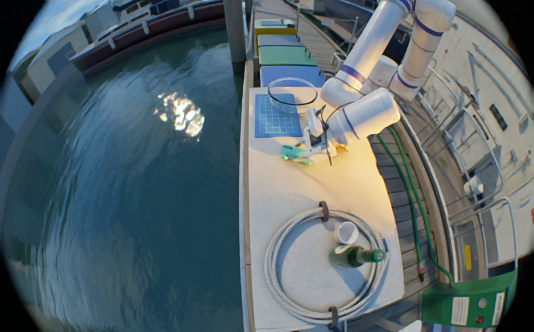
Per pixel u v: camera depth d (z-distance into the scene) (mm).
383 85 823
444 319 434
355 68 440
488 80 639
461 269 784
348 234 446
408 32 1233
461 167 1375
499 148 722
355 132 398
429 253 1019
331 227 469
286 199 515
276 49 1295
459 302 381
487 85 695
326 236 457
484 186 1054
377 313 844
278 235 441
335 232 442
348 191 523
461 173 1386
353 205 500
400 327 262
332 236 456
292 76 1046
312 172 558
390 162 1510
